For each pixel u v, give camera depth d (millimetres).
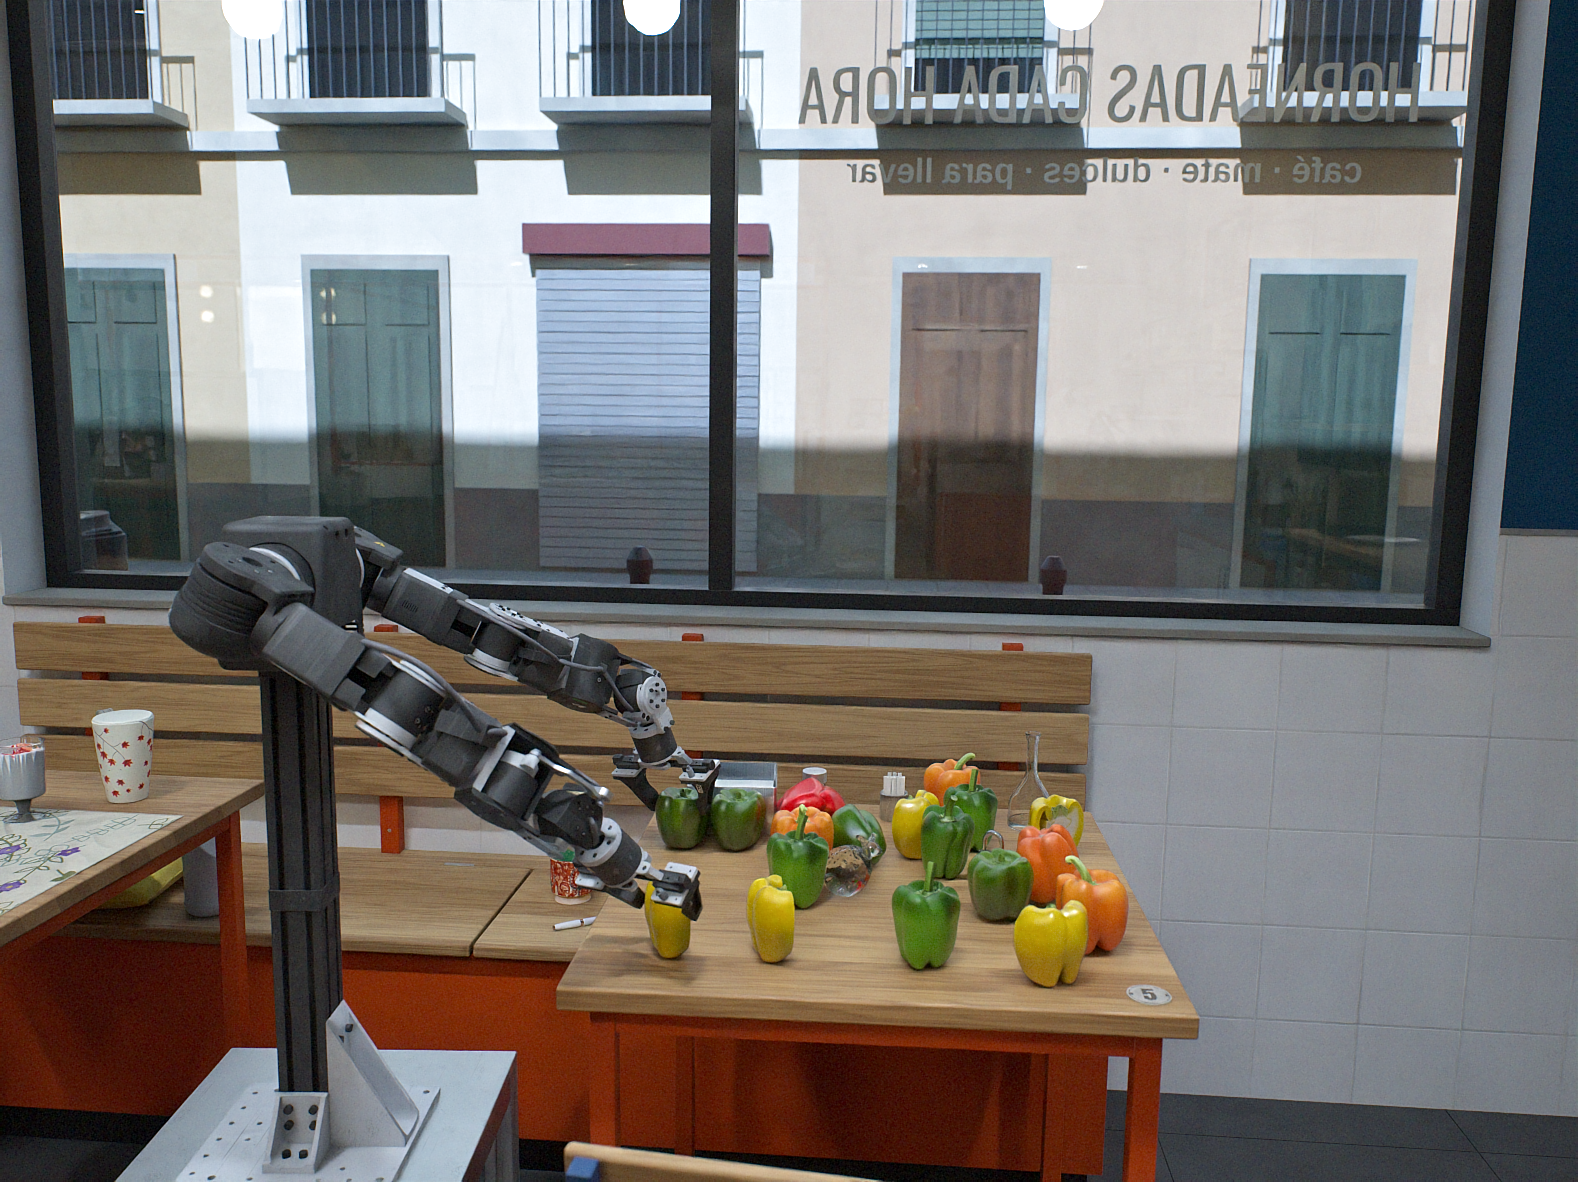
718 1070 2194
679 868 1393
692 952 1482
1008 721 2444
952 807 1720
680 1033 1419
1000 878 1549
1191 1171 2311
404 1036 2236
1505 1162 2353
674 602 2656
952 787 1843
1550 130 2262
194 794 2053
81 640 2586
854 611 2589
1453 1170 2326
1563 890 2451
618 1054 1446
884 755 2474
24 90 2622
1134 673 2463
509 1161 1758
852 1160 2228
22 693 2614
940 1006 1360
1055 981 1397
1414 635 2398
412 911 2319
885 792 1968
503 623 1573
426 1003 2224
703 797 1776
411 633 2533
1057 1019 1352
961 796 1813
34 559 2732
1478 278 2429
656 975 1420
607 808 2596
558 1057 2216
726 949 1491
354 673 1273
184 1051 2278
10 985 2290
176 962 2254
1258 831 2486
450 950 2184
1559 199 2277
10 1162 2286
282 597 1261
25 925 1570
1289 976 2522
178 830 1892
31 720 2621
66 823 1899
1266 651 2435
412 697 1241
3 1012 2299
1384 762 2446
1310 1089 2551
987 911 1571
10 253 2634
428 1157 1522
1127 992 1392
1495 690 2408
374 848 2646
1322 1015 2528
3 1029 2304
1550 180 2273
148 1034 2280
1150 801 2496
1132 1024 1347
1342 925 2498
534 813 1337
